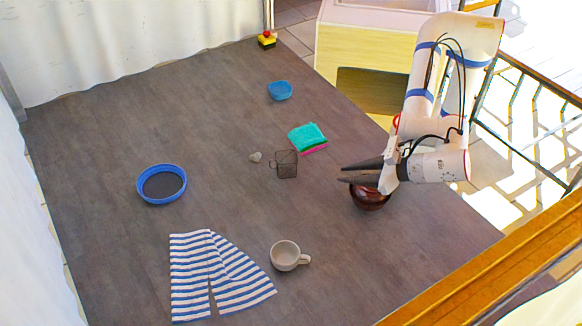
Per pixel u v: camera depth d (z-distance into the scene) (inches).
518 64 105.47
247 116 79.60
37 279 40.83
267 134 76.48
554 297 16.66
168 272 58.37
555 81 99.52
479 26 53.51
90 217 64.22
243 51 93.67
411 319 14.65
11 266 32.46
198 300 55.67
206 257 59.58
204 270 58.54
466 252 60.90
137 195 67.09
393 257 60.28
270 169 70.98
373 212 65.40
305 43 161.48
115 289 56.61
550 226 17.46
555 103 139.86
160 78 87.01
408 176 47.19
